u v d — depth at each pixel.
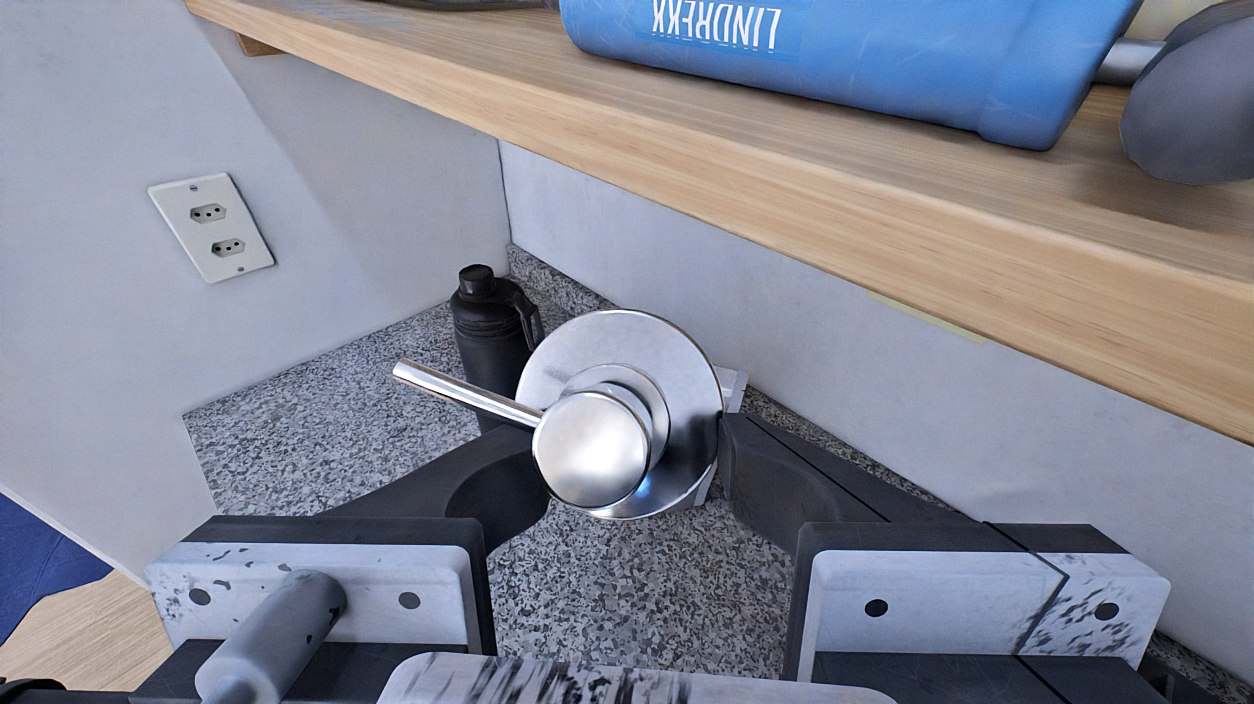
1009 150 0.106
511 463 0.109
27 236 0.447
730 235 0.518
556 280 0.789
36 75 0.408
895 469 0.501
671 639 0.424
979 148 0.106
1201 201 0.085
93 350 0.520
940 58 0.102
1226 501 0.322
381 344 0.728
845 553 0.062
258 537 0.066
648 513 0.138
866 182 0.089
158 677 0.060
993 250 0.079
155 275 0.528
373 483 0.539
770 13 0.122
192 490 0.667
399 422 0.609
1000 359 0.382
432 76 0.184
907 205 0.085
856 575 0.058
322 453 0.569
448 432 0.599
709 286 0.574
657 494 0.138
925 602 0.059
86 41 0.419
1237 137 0.067
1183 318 0.067
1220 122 0.067
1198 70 0.067
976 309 0.085
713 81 0.157
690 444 0.137
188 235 0.526
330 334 0.706
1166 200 0.085
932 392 0.435
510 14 0.309
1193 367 0.068
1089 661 0.060
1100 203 0.083
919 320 0.414
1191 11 0.141
